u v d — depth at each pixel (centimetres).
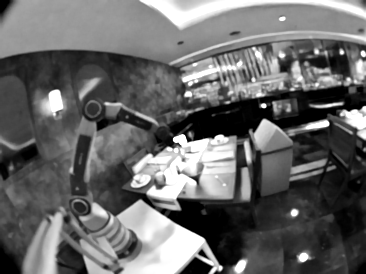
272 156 103.8
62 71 84.2
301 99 214.3
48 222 9.8
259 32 195.7
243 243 77.2
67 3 29.6
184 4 116.2
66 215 14.9
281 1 89.3
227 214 117.4
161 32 149.9
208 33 187.7
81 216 29.3
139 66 210.9
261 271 44.2
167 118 208.2
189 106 363.9
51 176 67.2
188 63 356.3
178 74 368.5
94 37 96.2
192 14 145.3
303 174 118.2
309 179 105.2
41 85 62.6
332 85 172.4
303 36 182.6
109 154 137.4
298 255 39.6
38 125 61.9
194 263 70.6
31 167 48.7
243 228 93.0
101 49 128.8
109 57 147.8
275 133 97.1
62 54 79.7
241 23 157.3
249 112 273.9
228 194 59.4
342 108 162.1
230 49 296.3
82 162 32.5
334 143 63.8
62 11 33.4
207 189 68.6
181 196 68.8
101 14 67.4
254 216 85.2
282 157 101.6
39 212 42.1
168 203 73.3
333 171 88.0
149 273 27.4
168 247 40.5
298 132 220.4
